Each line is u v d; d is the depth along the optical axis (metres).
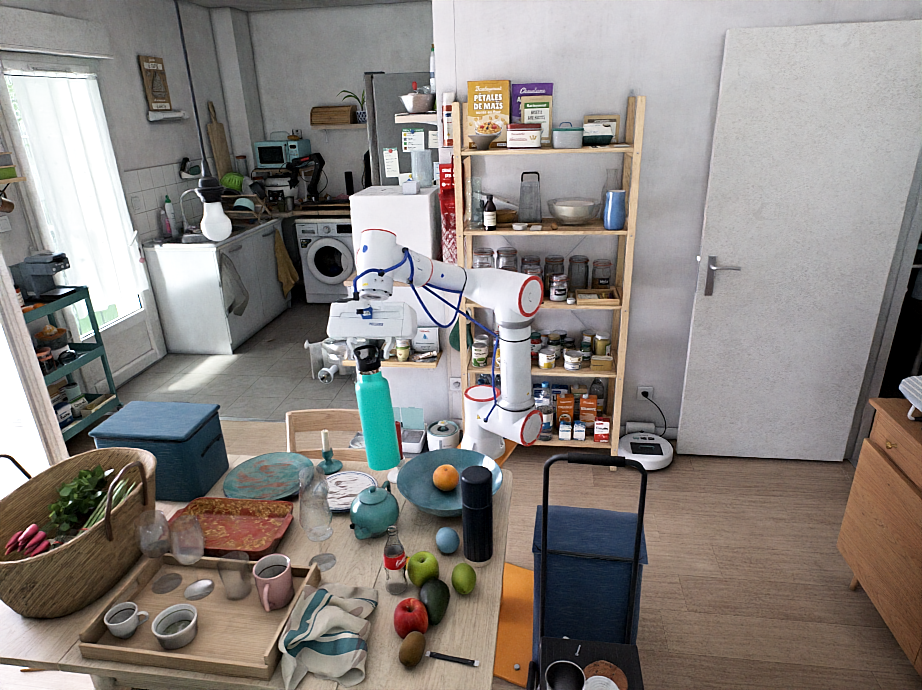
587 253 3.054
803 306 2.822
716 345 2.953
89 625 1.257
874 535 2.043
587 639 1.789
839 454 3.079
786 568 2.427
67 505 1.414
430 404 3.542
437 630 1.287
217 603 1.370
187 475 1.704
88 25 3.791
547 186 2.957
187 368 4.531
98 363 4.092
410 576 1.387
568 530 1.765
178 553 1.502
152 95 4.551
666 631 2.159
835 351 2.882
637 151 2.506
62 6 3.728
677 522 2.711
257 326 5.236
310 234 5.633
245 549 1.464
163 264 4.540
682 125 2.769
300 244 5.704
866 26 2.376
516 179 2.965
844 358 2.888
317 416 2.062
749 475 3.028
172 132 4.843
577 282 3.118
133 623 1.277
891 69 2.419
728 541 2.585
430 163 4.034
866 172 2.572
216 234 1.231
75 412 3.556
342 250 5.616
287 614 1.267
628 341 3.201
